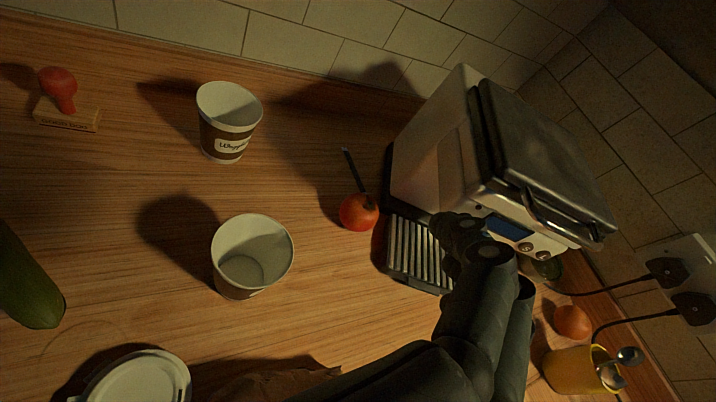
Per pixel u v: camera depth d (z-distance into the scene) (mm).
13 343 256
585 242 287
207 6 390
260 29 436
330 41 486
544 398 484
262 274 376
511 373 76
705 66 498
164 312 315
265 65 487
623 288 591
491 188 299
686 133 514
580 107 643
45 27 350
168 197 378
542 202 307
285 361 343
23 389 245
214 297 344
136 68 422
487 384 58
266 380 287
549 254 366
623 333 584
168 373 273
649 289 559
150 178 380
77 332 277
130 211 350
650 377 553
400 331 429
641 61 559
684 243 493
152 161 392
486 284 77
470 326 66
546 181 298
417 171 460
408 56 560
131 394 257
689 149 511
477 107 360
